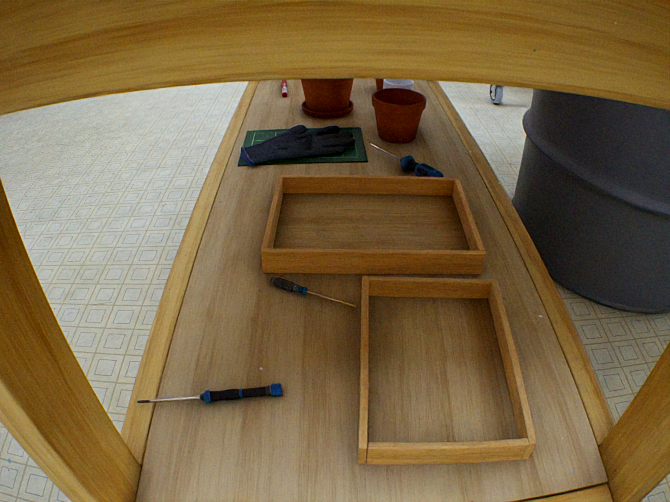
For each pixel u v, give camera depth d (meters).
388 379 0.579
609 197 0.906
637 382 0.852
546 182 1.054
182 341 0.630
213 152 1.627
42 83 0.140
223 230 0.829
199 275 0.736
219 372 0.591
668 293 0.978
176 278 0.731
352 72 0.147
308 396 0.566
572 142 0.938
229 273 0.740
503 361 0.593
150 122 1.879
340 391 0.572
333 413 0.547
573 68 0.144
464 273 0.738
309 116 1.223
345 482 0.476
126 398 0.839
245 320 0.663
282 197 0.896
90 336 0.958
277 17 0.135
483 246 0.796
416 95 1.100
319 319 0.666
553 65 0.144
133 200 1.391
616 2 0.127
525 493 0.453
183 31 0.135
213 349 0.620
